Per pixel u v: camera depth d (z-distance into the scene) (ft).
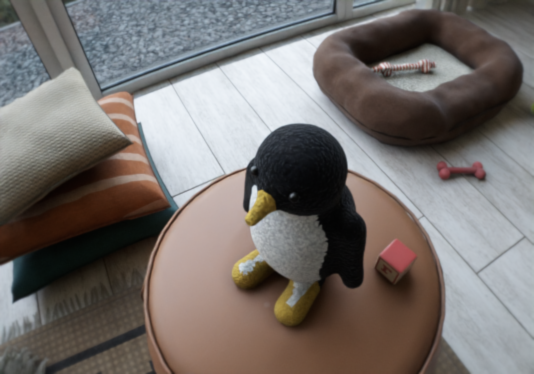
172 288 1.558
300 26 5.090
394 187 3.354
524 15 5.391
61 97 2.589
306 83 4.427
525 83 4.242
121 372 2.447
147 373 2.439
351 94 3.514
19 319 2.754
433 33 4.320
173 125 4.112
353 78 3.514
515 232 2.938
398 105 3.221
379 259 1.459
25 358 2.412
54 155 2.339
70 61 3.794
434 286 1.491
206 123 4.090
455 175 3.386
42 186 2.308
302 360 1.323
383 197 1.790
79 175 2.605
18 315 2.776
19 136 2.355
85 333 2.642
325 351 1.336
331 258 1.205
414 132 3.272
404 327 1.374
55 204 2.489
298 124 1.045
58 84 2.655
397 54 4.358
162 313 1.496
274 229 1.166
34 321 2.727
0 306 2.832
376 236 1.636
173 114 4.235
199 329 1.432
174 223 1.806
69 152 2.366
